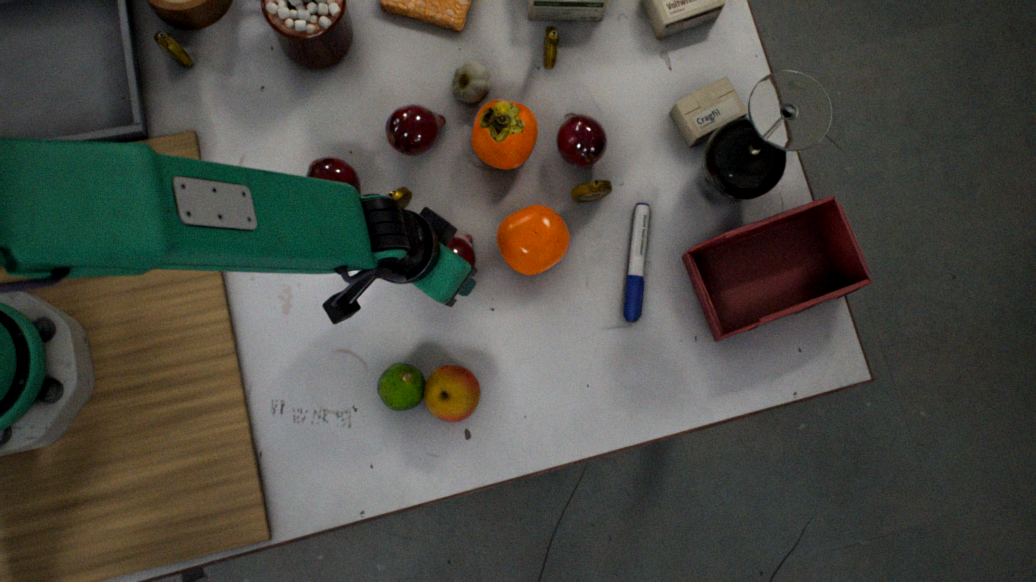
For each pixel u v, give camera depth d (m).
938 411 1.797
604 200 1.045
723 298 1.027
